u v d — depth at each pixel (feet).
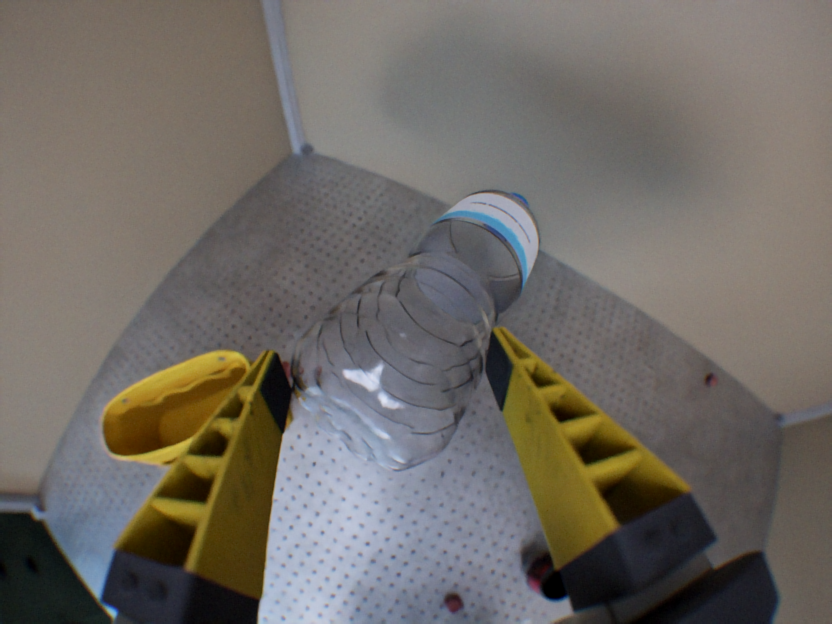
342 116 2.210
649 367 1.986
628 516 0.176
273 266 2.157
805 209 0.761
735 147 0.896
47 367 1.217
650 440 1.740
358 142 2.386
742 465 1.602
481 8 1.107
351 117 2.181
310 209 2.408
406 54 1.535
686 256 1.571
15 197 0.726
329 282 2.126
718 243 1.338
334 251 2.239
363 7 1.334
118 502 1.317
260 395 0.261
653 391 1.903
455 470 1.653
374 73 1.748
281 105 2.231
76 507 1.210
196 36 1.198
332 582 1.320
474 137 1.849
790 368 1.403
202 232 2.226
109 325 1.678
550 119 1.471
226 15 1.255
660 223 1.542
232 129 1.943
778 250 1.036
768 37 0.404
